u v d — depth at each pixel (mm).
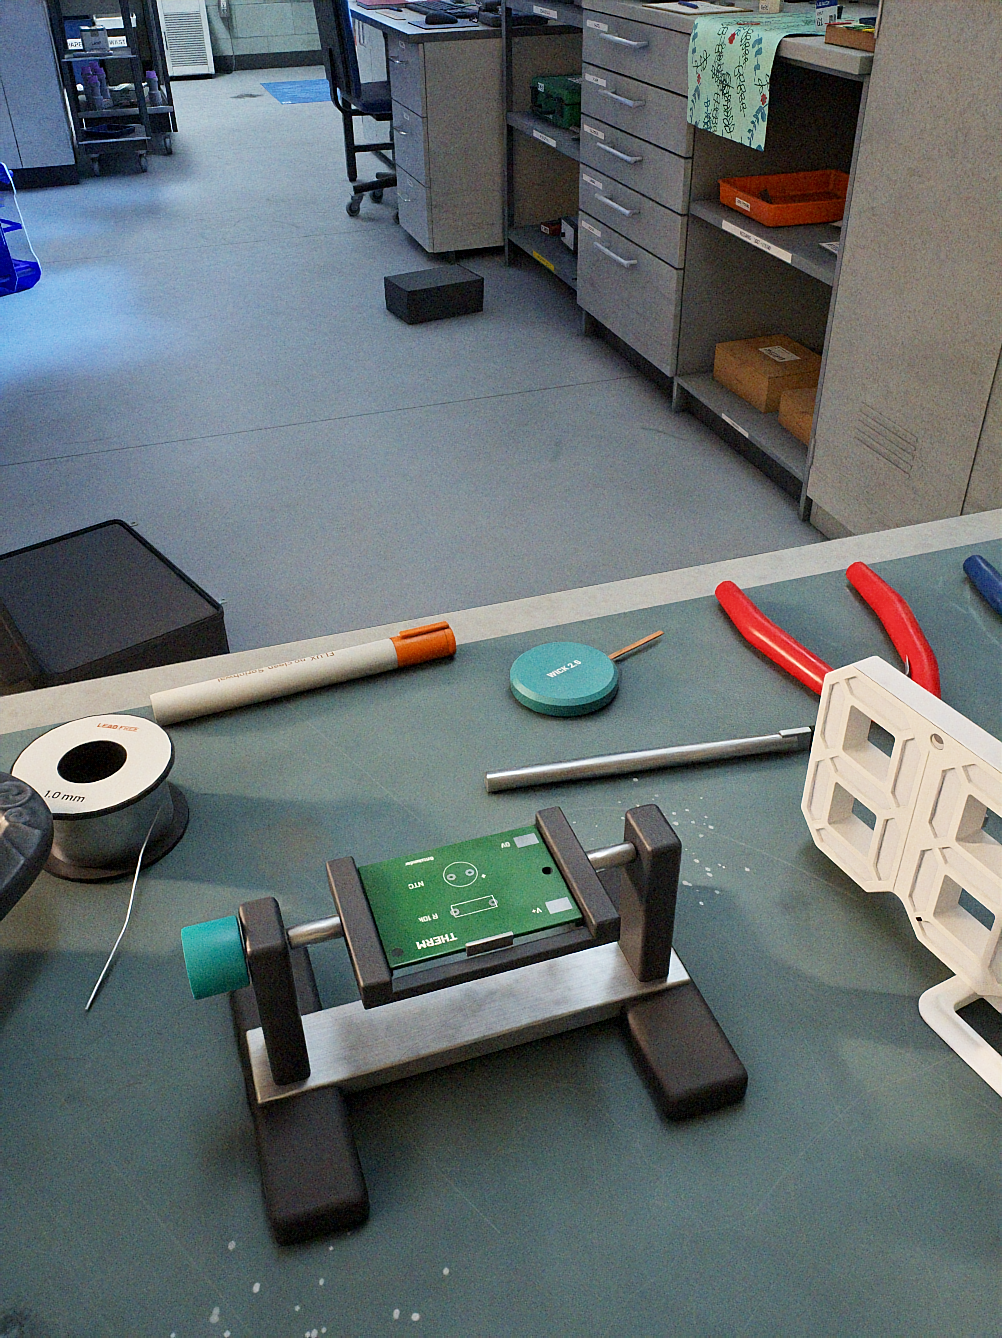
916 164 1898
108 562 2144
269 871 382
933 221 1886
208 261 4207
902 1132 300
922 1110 306
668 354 2892
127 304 3804
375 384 3178
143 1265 275
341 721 449
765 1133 301
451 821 401
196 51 7774
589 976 327
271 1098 296
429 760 429
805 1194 287
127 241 4454
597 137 3045
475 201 4019
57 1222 284
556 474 2690
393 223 4612
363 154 5733
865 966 346
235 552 2408
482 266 4096
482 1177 292
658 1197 287
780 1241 277
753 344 2842
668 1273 271
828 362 2253
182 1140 302
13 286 3911
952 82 1783
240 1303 267
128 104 5820
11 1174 295
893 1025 328
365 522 2508
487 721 448
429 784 417
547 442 2840
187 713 445
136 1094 314
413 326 3574
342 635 503
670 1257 274
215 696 447
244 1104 310
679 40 2533
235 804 410
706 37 2388
